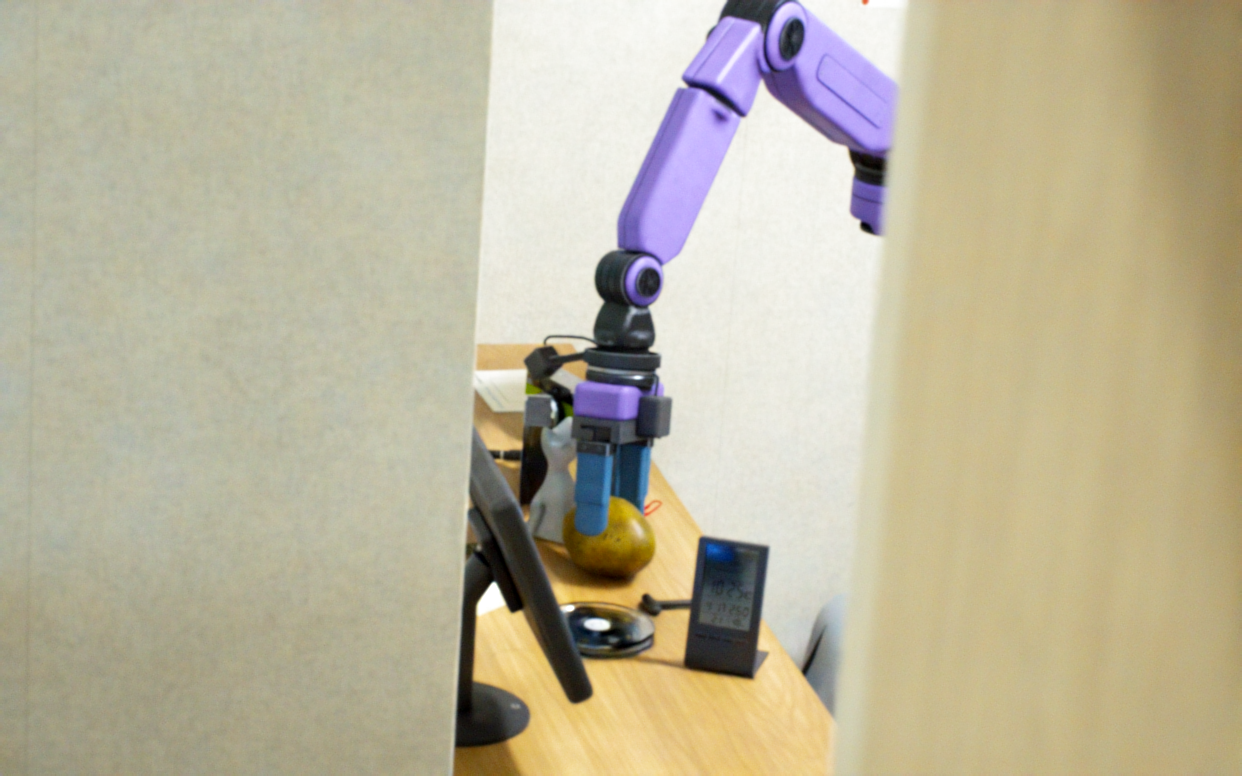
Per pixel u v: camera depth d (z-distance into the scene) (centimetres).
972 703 63.8
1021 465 60.9
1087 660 57.2
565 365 360.6
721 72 301.6
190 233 193.2
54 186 190.5
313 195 194.1
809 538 420.4
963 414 64.5
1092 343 57.1
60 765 202.0
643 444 305.5
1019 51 61.2
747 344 410.1
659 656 286.7
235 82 191.0
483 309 400.9
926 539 66.9
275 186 193.5
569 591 299.4
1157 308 54.0
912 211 81.4
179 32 189.3
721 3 395.4
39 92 188.6
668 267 404.5
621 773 264.0
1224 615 51.0
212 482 198.4
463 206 196.4
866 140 323.1
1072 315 58.2
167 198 192.2
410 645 204.6
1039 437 59.9
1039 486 59.9
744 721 275.0
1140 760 54.6
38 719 200.7
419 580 203.4
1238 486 50.5
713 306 407.5
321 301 196.3
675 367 408.9
